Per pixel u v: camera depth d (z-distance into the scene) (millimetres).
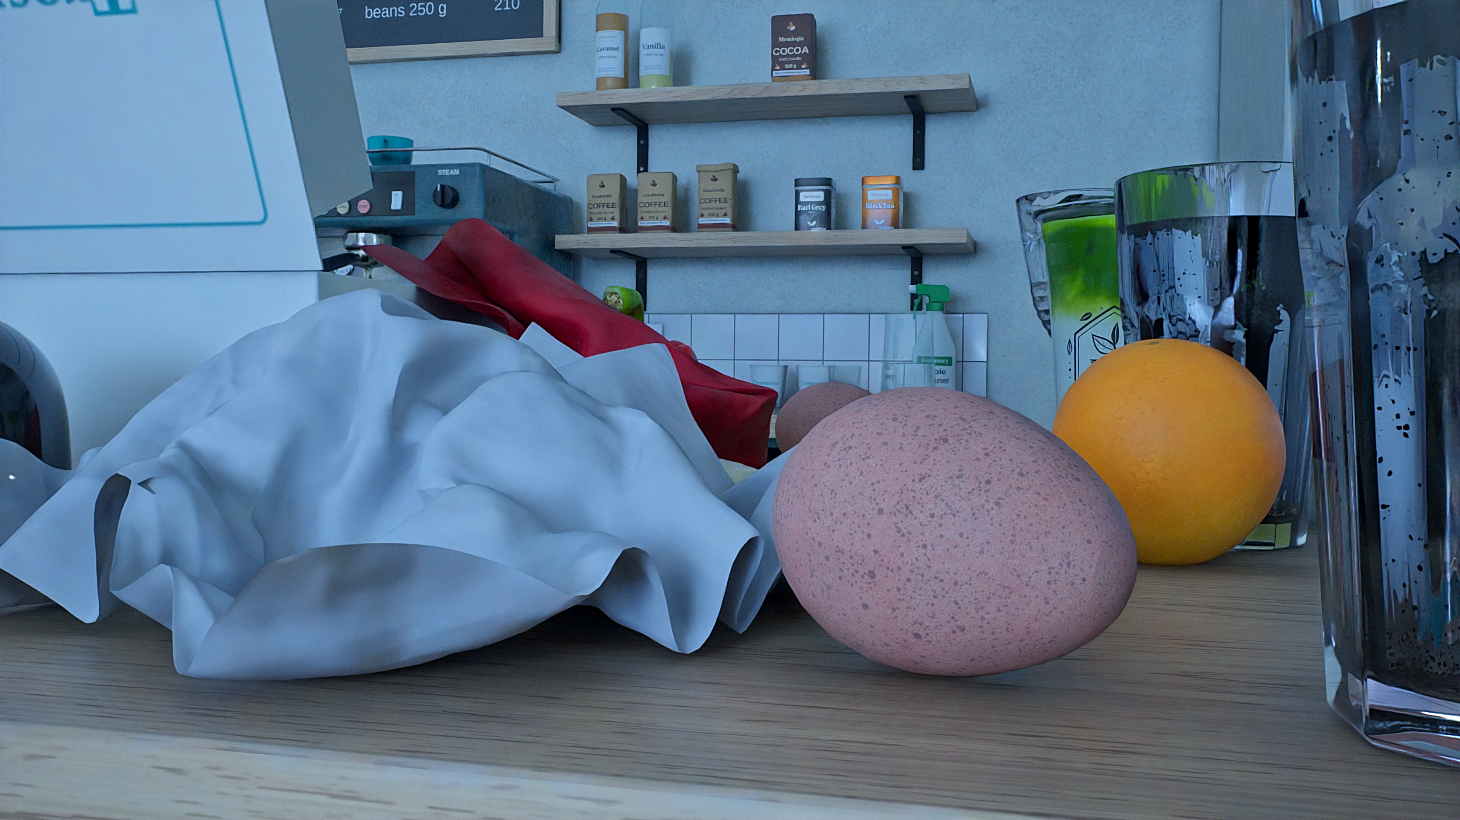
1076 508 235
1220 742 217
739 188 2816
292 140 461
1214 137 2573
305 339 325
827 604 252
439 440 297
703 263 2840
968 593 234
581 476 300
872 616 245
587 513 299
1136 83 2608
